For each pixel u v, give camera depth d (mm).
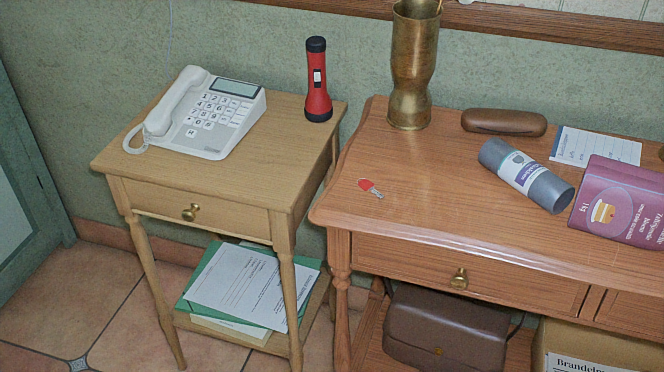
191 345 1747
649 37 1036
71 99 1636
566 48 1110
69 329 1797
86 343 1759
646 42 1043
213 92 1267
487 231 959
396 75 1105
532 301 997
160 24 1375
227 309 1505
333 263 1100
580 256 916
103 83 1557
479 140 1137
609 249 925
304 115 1280
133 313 1837
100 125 1667
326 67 1305
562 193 947
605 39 1063
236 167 1155
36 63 1590
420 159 1098
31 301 1879
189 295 1540
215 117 1215
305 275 1581
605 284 894
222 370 1684
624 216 889
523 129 1113
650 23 1031
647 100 1123
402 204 1010
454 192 1029
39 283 1933
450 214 990
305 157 1173
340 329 1241
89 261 1999
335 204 1013
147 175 1144
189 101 1258
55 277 1950
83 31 1464
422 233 970
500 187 1037
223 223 1184
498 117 1123
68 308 1856
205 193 1118
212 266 1612
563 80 1151
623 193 870
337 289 1164
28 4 1465
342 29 1233
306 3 1206
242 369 1687
